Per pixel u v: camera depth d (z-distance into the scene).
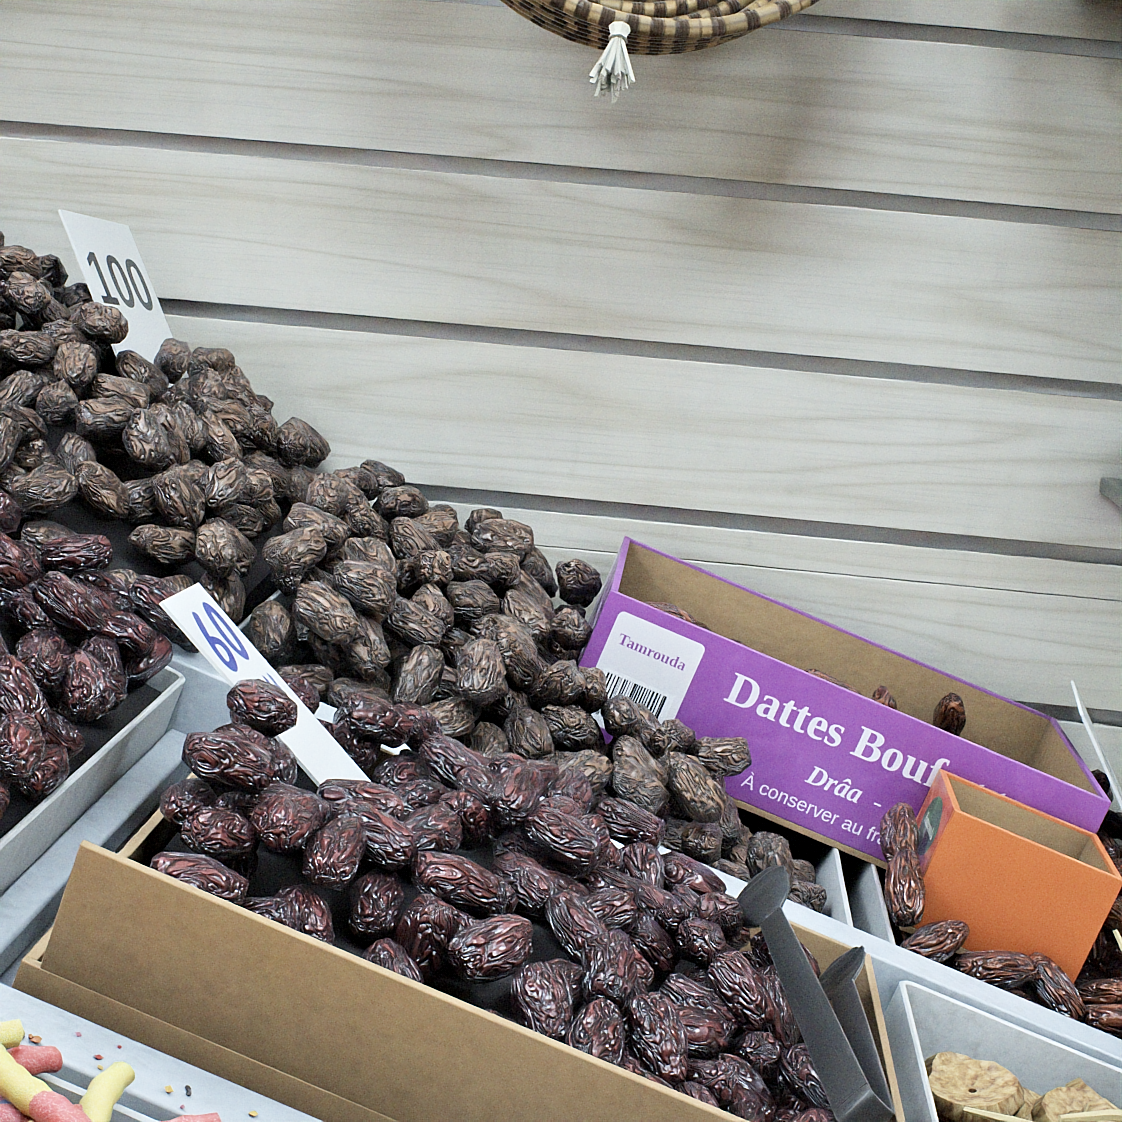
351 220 1.327
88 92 1.325
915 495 1.331
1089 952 1.159
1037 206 1.295
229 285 1.339
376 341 1.339
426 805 0.870
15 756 0.725
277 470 1.198
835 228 1.306
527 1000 0.717
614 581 1.162
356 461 1.353
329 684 1.033
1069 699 1.346
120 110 1.325
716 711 1.142
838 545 1.340
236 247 1.335
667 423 1.334
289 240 1.332
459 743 0.902
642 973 0.794
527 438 1.342
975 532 1.332
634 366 1.330
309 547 1.045
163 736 0.974
